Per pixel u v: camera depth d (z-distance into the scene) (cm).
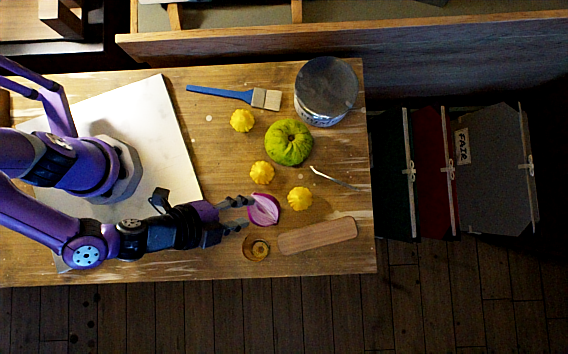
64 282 74.1
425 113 108.0
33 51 79.2
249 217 69.6
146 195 74.0
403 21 70.4
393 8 78.0
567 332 155.4
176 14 75.5
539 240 117.3
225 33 71.1
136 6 79.8
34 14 78.6
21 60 84.5
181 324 160.0
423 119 109.2
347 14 78.2
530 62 94.1
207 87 76.5
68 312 161.9
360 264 72.9
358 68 76.9
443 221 100.8
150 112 75.7
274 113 76.4
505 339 155.8
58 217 37.9
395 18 77.8
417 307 158.0
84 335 160.6
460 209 125.6
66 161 53.0
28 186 76.3
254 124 76.3
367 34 73.0
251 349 158.1
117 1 93.5
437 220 103.6
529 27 73.0
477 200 117.2
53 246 37.7
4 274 74.6
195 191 73.8
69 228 38.2
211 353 158.4
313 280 160.4
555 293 157.1
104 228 41.2
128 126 75.6
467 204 122.0
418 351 156.2
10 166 43.6
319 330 158.2
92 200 69.6
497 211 108.9
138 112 75.8
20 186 76.3
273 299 160.0
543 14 69.8
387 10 78.0
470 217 120.7
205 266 73.6
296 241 69.3
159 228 45.2
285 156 67.7
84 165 59.2
